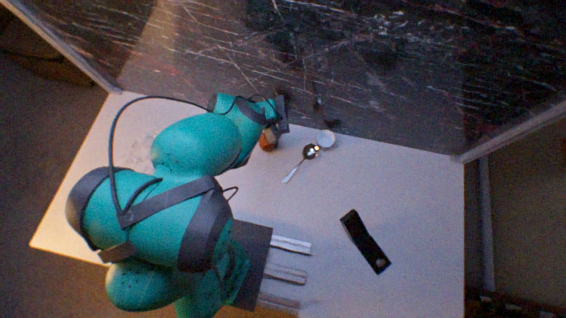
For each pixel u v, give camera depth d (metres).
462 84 0.700
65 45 0.958
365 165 1.098
